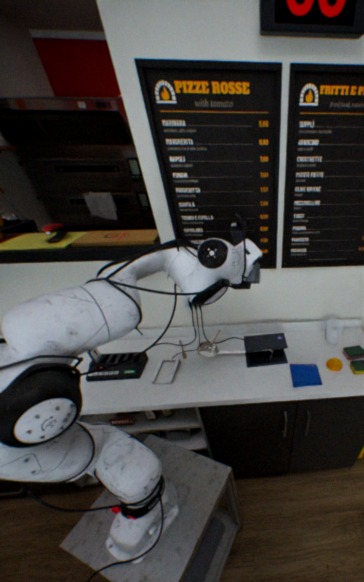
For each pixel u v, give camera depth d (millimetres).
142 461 556
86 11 2601
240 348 1234
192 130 805
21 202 2785
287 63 733
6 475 373
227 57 715
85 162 2819
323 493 1501
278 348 1112
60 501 1463
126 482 526
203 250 531
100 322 393
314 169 902
